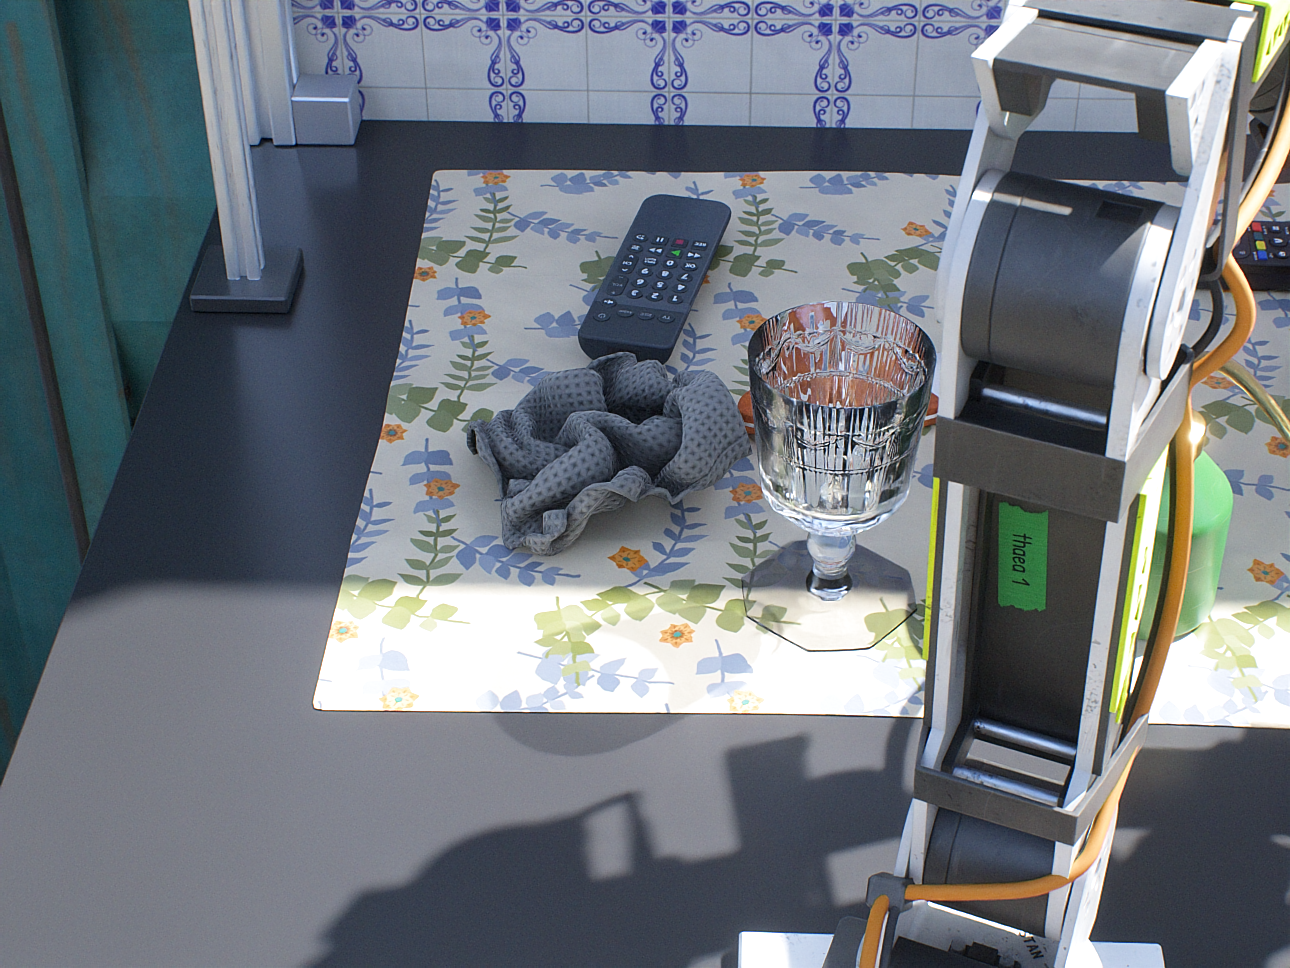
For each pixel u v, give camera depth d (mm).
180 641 1162
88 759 1096
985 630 814
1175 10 667
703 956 999
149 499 1254
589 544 1218
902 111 1569
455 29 1545
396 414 1311
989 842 827
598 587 1193
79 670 1146
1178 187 1510
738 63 1552
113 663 1150
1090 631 793
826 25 1532
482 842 1052
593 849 1049
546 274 1430
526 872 1038
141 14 1637
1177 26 657
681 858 1044
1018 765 1090
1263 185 733
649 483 1215
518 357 1359
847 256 1444
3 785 1082
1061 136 1567
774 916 1016
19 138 1666
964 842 830
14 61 1628
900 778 1084
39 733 1110
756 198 1502
